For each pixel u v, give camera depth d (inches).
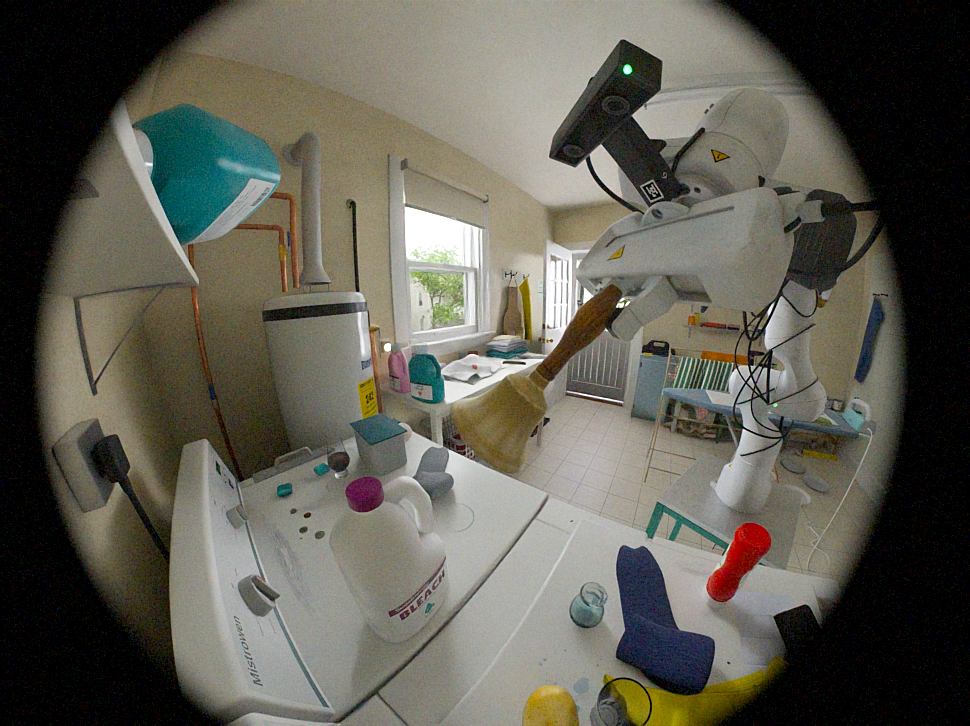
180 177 5.70
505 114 51.56
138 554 9.47
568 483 73.49
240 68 23.52
